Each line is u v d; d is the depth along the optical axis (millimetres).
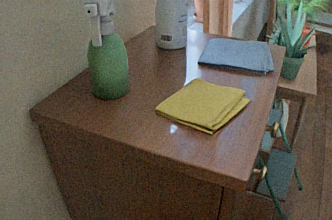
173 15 627
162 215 488
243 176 349
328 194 1422
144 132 433
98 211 595
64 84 569
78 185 576
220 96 483
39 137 567
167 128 437
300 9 1328
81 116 476
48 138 538
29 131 539
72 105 504
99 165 499
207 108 460
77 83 568
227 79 548
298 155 1711
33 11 477
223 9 774
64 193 630
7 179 509
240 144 397
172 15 627
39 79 533
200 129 425
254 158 373
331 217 1291
